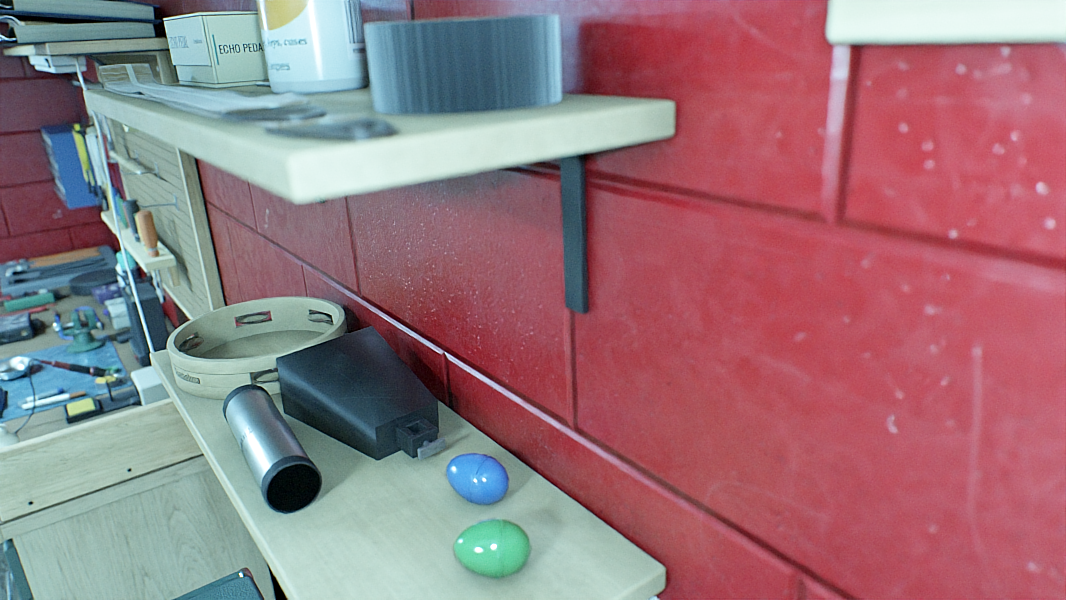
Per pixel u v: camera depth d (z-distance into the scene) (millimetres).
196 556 1616
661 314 458
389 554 541
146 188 1877
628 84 432
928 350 323
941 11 267
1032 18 245
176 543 1582
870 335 344
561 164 492
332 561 537
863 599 385
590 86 460
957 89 288
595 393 536
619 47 431
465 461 585
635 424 506
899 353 334
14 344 2192
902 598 365
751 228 385
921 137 303
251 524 585
